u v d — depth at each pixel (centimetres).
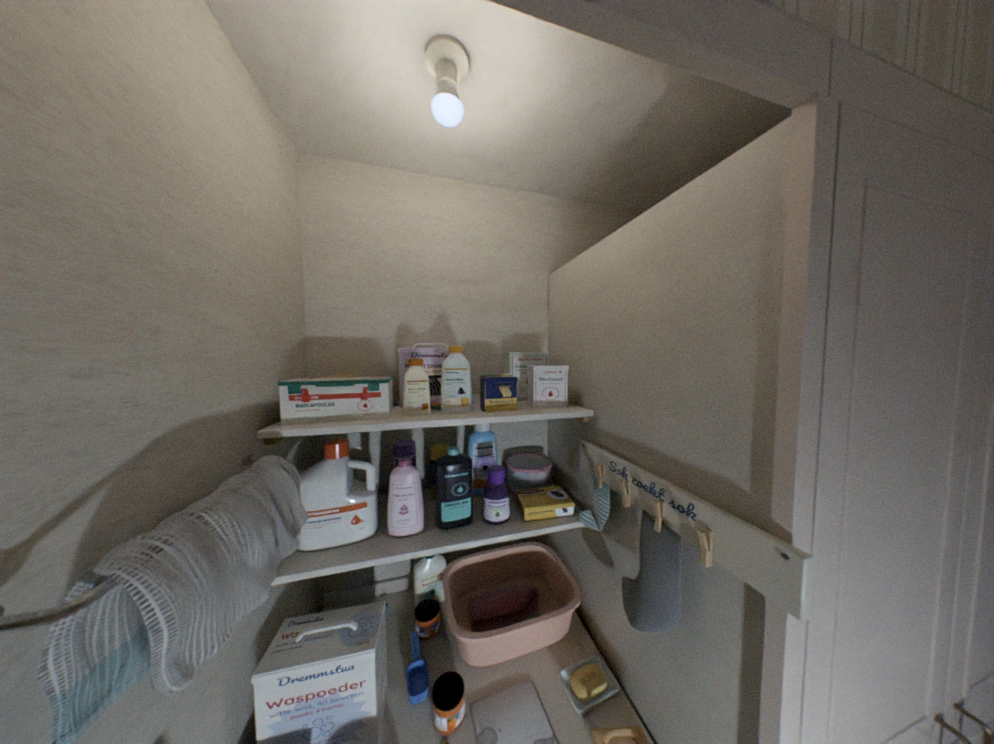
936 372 39.3
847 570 36.1
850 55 31.1
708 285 42.8
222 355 45.9
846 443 34.5
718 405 41.7
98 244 28.6
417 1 43.6
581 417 73.1
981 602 47.1
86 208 27.6
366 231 81.2
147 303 33.6
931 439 39.9
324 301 79.3
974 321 41.4
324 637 53.2
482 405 69.9
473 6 44.2
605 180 87.9
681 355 47.6
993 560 47.5
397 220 83.3
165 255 36.1
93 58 28.5
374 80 56.0
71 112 26.6
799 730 35.3
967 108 38.0
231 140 49.1
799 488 32.7
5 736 21.7
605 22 23.8
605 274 66.9
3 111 22.2
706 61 26.9
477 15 45.4
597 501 65.2
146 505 33.0
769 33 27.7
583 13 23.1
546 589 88.1
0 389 21.8
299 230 75.7
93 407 27.9
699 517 42.0
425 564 81.7
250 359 53.3
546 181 88.3
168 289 36.4
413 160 78.8
